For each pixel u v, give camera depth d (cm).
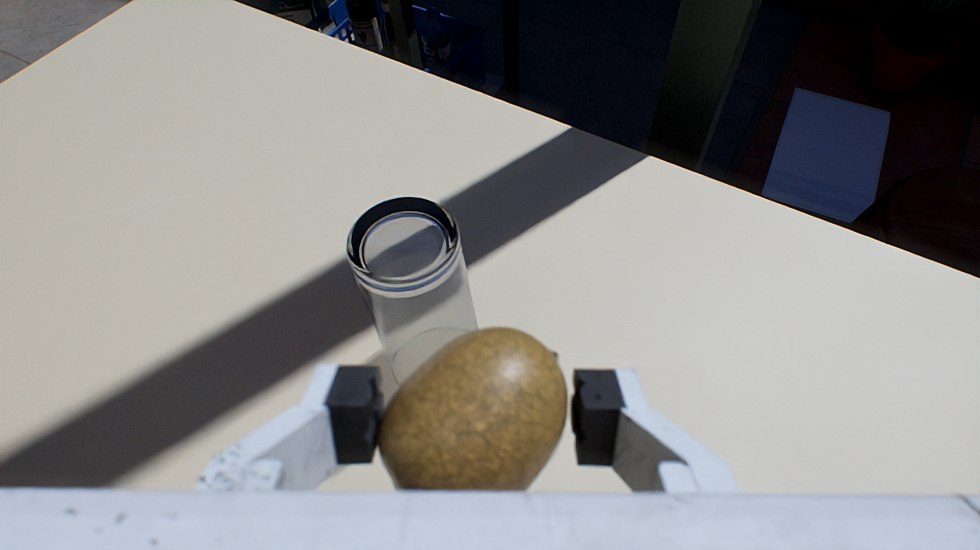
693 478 10.7
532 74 193.1
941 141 172.2
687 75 55.0
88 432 40.7
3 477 39.1
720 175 166.5
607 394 13.0
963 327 43.8
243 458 10.8
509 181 52.9
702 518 8.9
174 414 41.3
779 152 170.9
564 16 210.7
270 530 8.5
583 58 197.2
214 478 10.4
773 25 205.3
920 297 45.3
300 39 65.4
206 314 45.8
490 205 51.4
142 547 8.2
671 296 45.8
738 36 49.7
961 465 38.2
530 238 49.3
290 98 59.9
